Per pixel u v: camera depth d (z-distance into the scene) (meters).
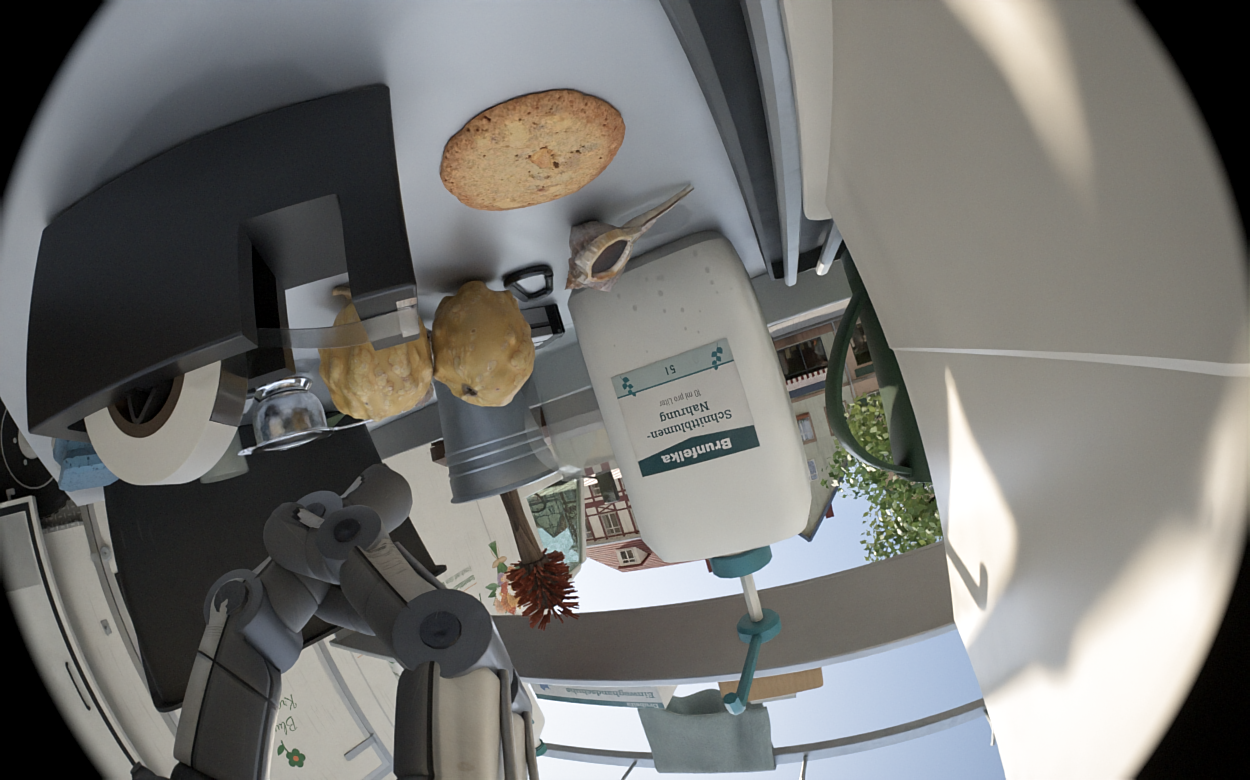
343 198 0.077
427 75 0.088
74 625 0.466
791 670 0.353
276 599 0.072
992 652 0.091
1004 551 0.080
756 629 0.311
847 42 0.061
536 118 0.118
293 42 0.056
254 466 0.342
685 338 0.292
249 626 0.061
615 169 0.176
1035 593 0.059
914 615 0.335
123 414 0.057
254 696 0.052
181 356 0.058
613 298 0.308
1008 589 0.078
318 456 0.420
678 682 0.398
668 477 0.304
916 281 0.100
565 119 0.122
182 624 0.202
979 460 0.092
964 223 0.057
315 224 0.083
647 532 0.316
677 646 0.463
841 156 0.115
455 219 0.173
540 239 0.227
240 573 0.072
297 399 0.267
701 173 0.201
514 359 0.228
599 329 0.314
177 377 0.065
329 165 0.076
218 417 0.072
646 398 0.305
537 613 0.520
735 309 0.281
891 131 0.069
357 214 0.078
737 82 0.124
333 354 0.185
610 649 0.500
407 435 0.733
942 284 0.081
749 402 0.280
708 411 0.290
